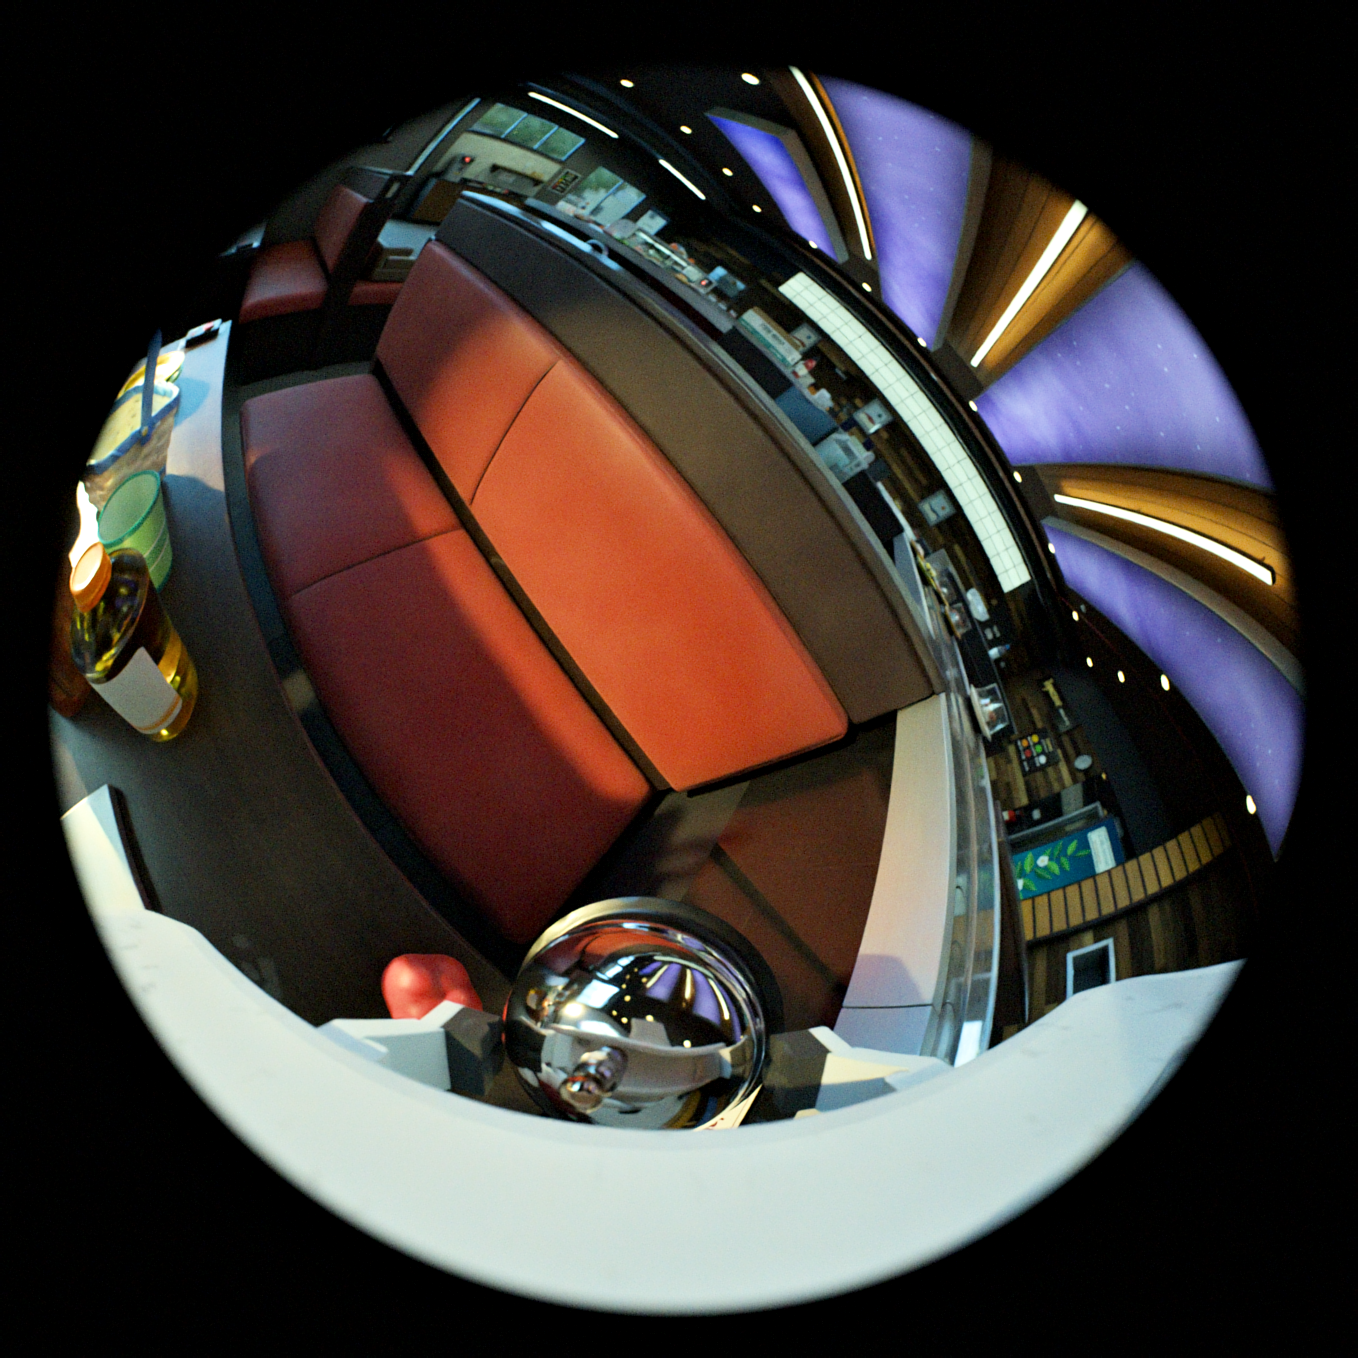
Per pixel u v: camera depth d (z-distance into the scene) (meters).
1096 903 1.390
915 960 0.204
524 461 0.563
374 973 0.204
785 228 3.058
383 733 0.519
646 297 0.371
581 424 0.489
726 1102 0.054
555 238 0.338
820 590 0.492
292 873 0.192
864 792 0.456
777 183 1.423
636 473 0.497
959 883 0.284
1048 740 4.098
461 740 0.611
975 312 1.594
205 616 0.180
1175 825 1.462
